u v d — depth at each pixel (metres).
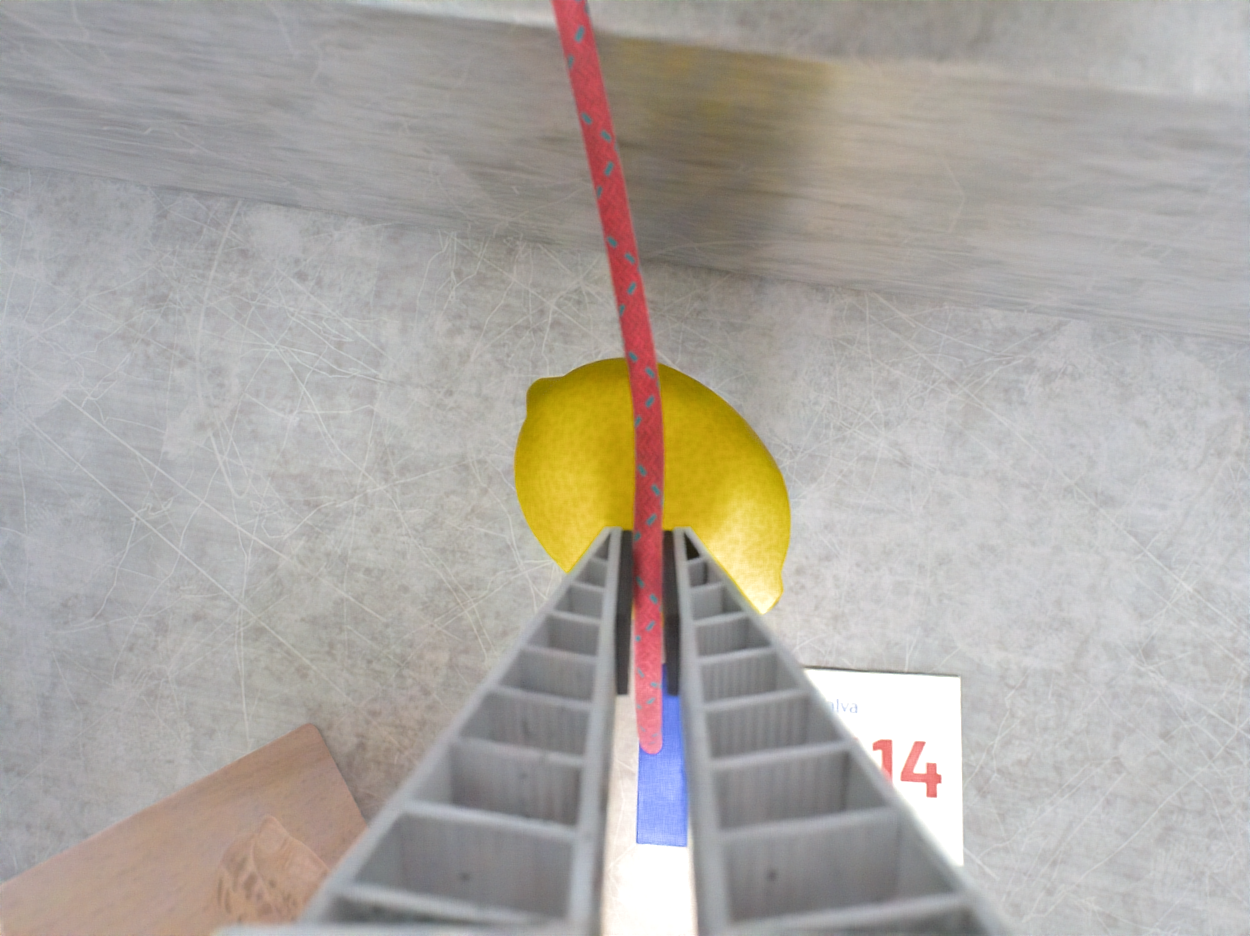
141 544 0.218
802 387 0.210
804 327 0.211
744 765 0.079
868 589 0.203
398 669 0.210
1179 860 0.192
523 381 0.215
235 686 0.212
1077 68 0.112
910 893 0.071
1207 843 0.192
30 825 0.212
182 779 0.211
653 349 0.130
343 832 0.194
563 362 0.215
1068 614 0.199
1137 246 0.158
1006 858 0.195
